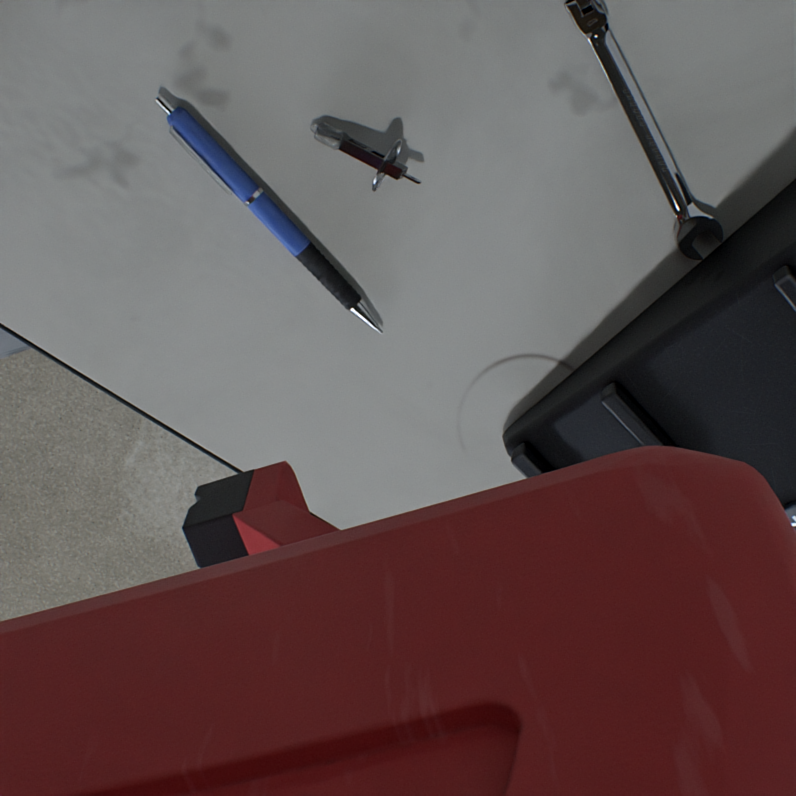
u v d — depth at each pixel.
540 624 0.092
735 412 0.463
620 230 0.481
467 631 0.094
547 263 0.486
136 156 0.468
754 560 0.090
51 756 0.095
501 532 0.107
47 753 0.095
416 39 0.451
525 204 0.476
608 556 0.098
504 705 0.084
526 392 0.508
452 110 0.461
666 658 0.082
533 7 0.446
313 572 0.112
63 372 1.479
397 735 0.086
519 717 0.082
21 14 0.444
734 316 0.440
